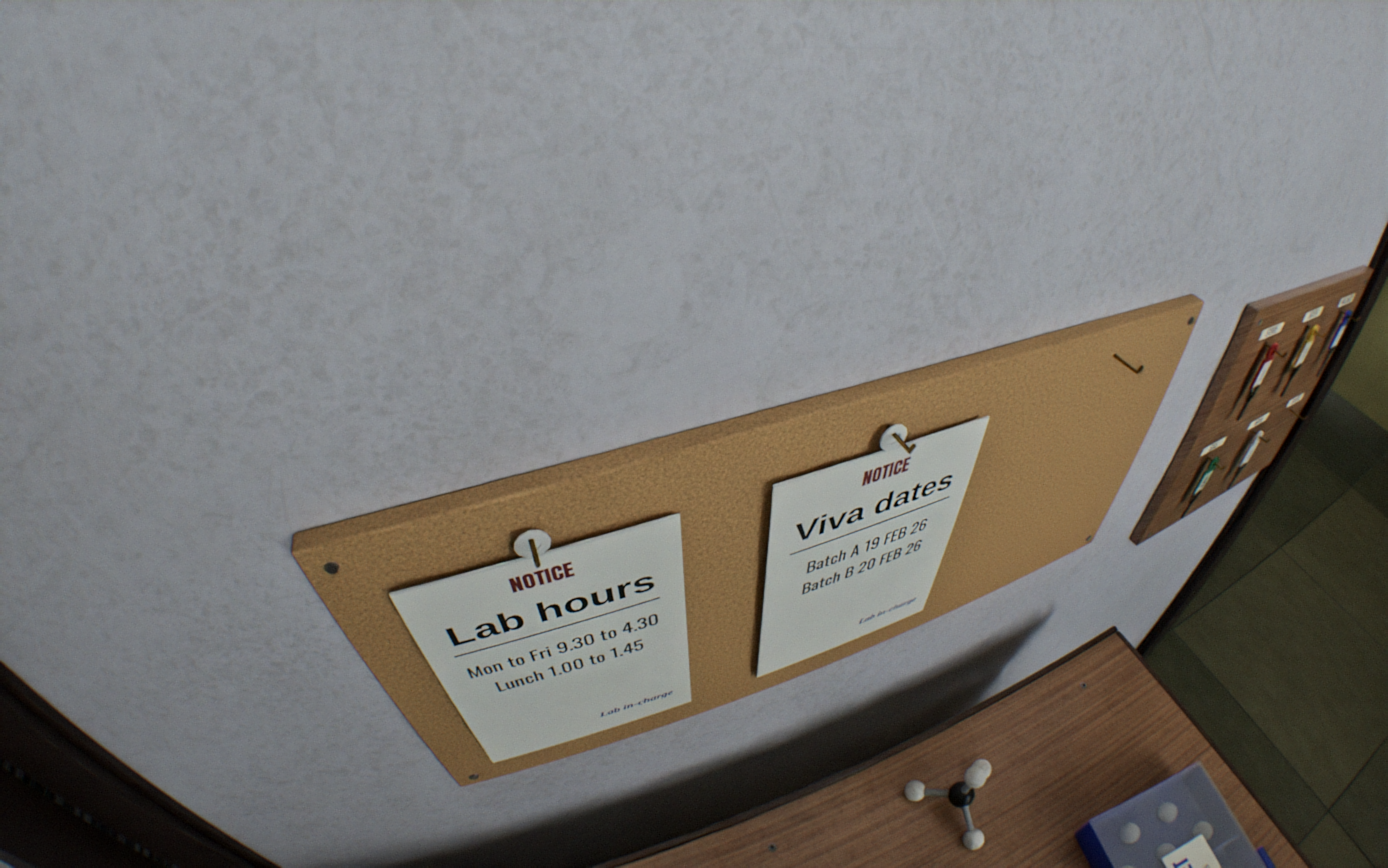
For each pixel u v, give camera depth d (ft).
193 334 0.694
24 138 0.485
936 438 1.247
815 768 2.404
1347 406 6.955
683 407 1.060
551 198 0.784
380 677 1.110
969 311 1.178
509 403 0.935
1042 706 1.933
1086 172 1.083
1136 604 2.975
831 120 0.855
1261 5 0.988
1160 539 2.505
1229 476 2.336
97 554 0.791
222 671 1.020
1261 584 4.971
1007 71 0.899
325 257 0.715
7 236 0.526
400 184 0.703
